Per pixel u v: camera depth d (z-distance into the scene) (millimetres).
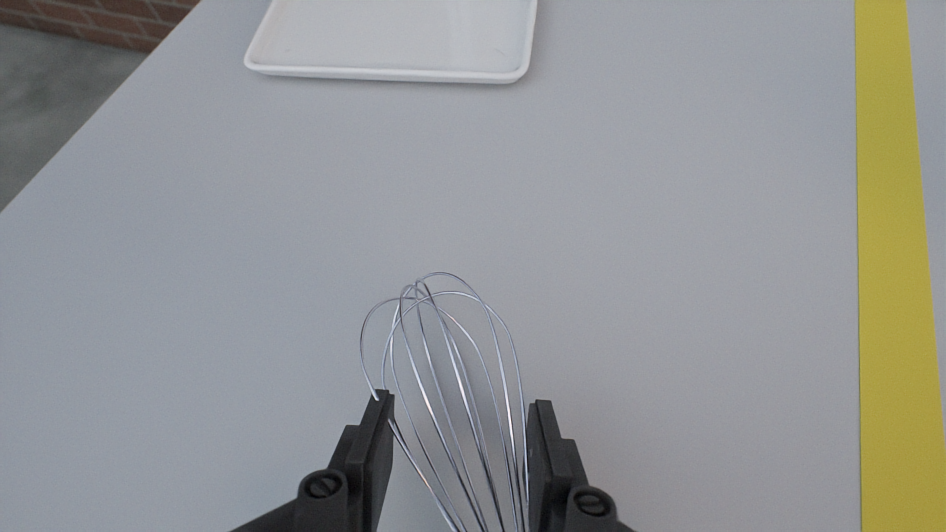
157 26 1473
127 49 1639
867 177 227
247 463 188
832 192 225
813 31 277
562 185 240
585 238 224
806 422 179
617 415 185
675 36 285
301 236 238
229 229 244
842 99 251
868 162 230
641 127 253
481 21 295
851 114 246
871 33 272
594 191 236
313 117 278
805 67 264
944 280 200
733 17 288
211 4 341
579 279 214
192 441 194
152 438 196
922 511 162
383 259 228
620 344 199
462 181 246
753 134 245
